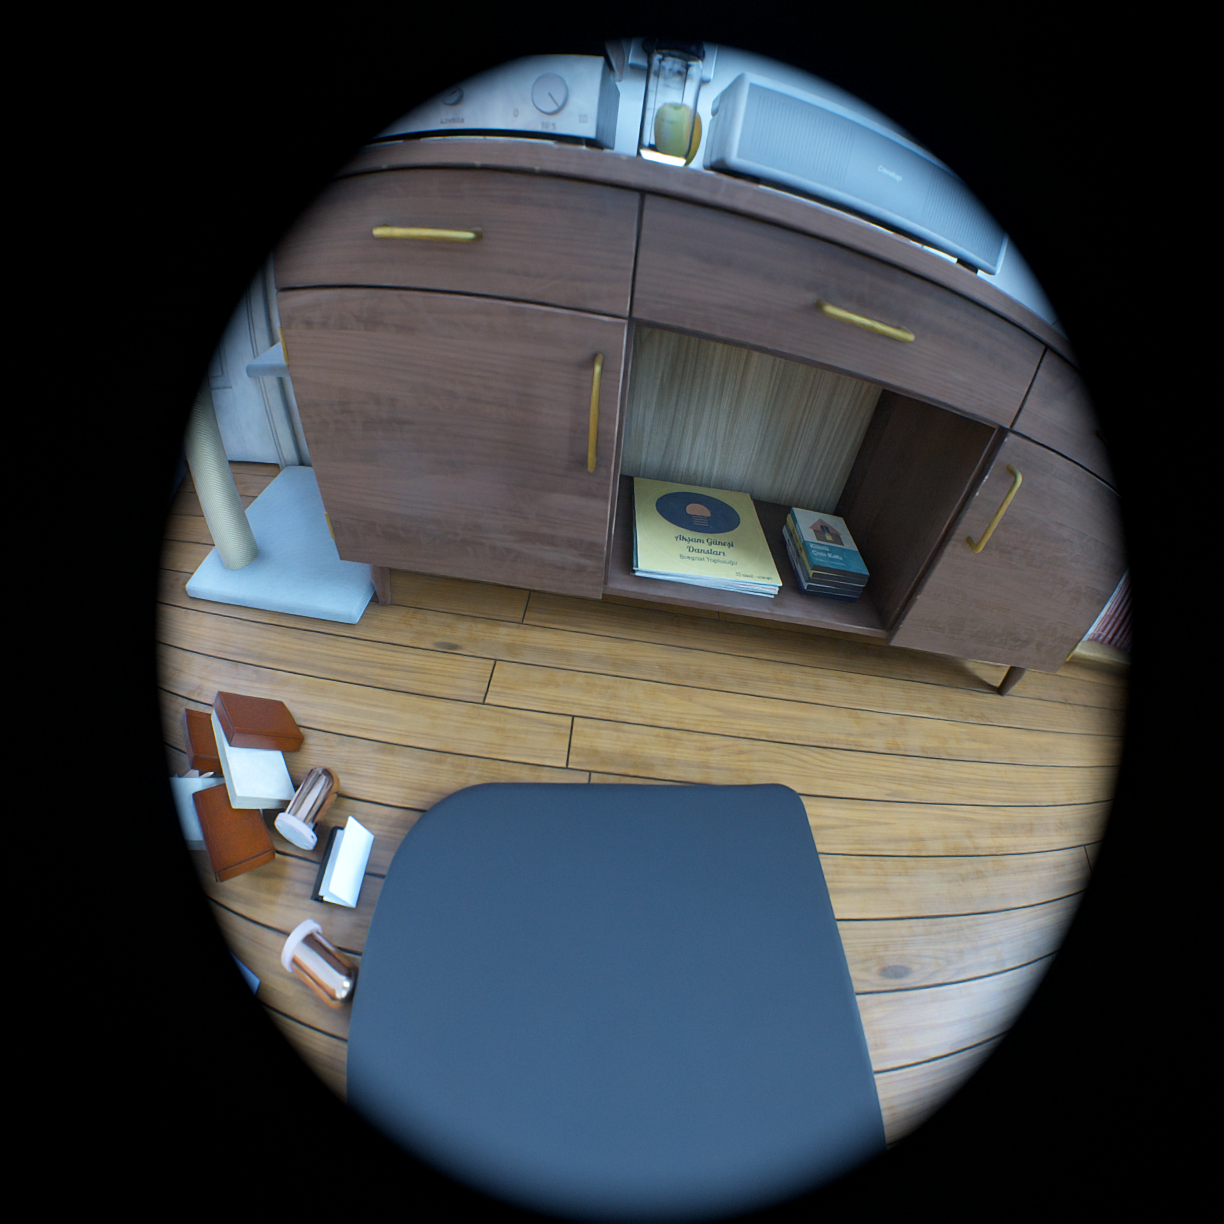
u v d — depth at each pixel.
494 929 0.564
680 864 0.667
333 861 0.590
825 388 0.986
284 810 0.636
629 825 0.690
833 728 0.932
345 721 0.754
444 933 0.548
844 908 0.695
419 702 0.807
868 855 0.764
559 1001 0.526
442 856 0.609
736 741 0.871
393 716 0.779
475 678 0.863
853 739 0.922
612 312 0.551
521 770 0.760
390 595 0.944
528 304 0.546
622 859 0.656
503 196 0.469
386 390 0.608
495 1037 0.488
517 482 0.701
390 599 0.945
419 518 0.743
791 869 0.677
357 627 0.888
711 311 0.548
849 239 0.471
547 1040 0.497
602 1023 0.520
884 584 0.925
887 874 0.742
